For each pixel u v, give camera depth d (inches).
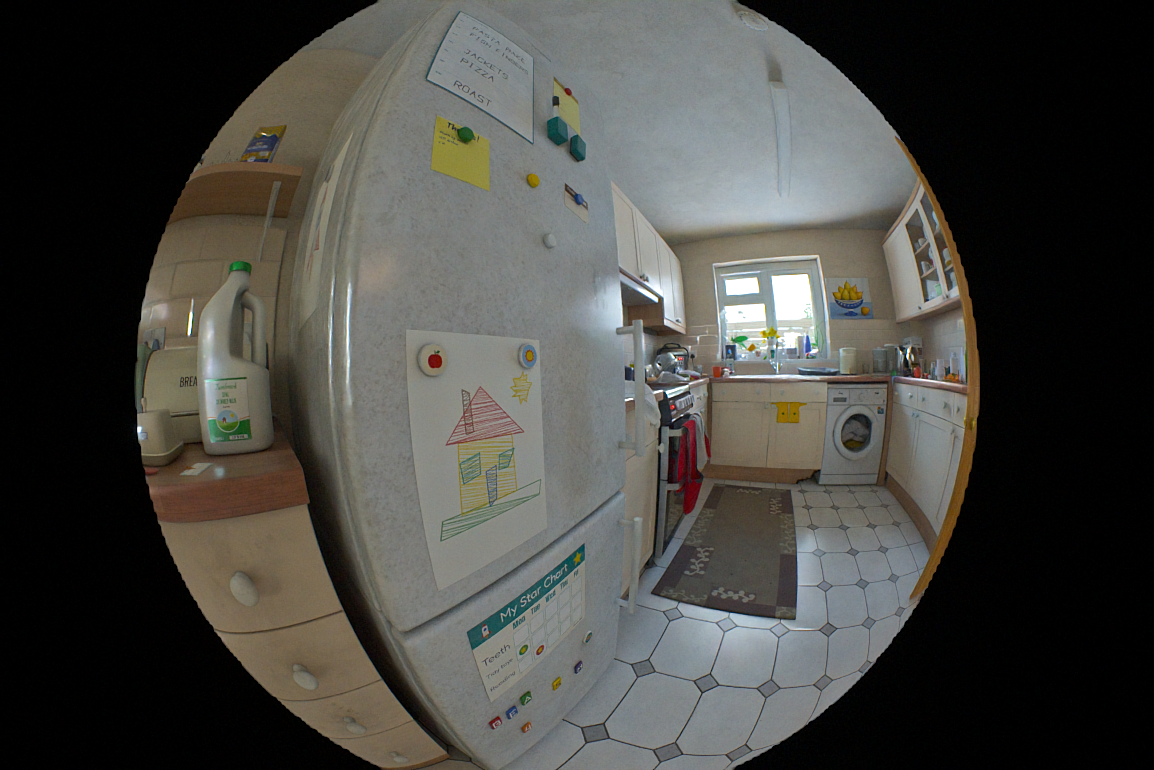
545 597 17.69
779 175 56.31
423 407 11.49
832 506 57.96
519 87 15.22
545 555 18.15
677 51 27.03
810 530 51.17
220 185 10.06
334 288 10.31
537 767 12.36
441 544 11.77
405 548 10.35
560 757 14.14
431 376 11.81
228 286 9.04
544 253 17.94
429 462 11.62
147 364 5.22
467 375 13.34
